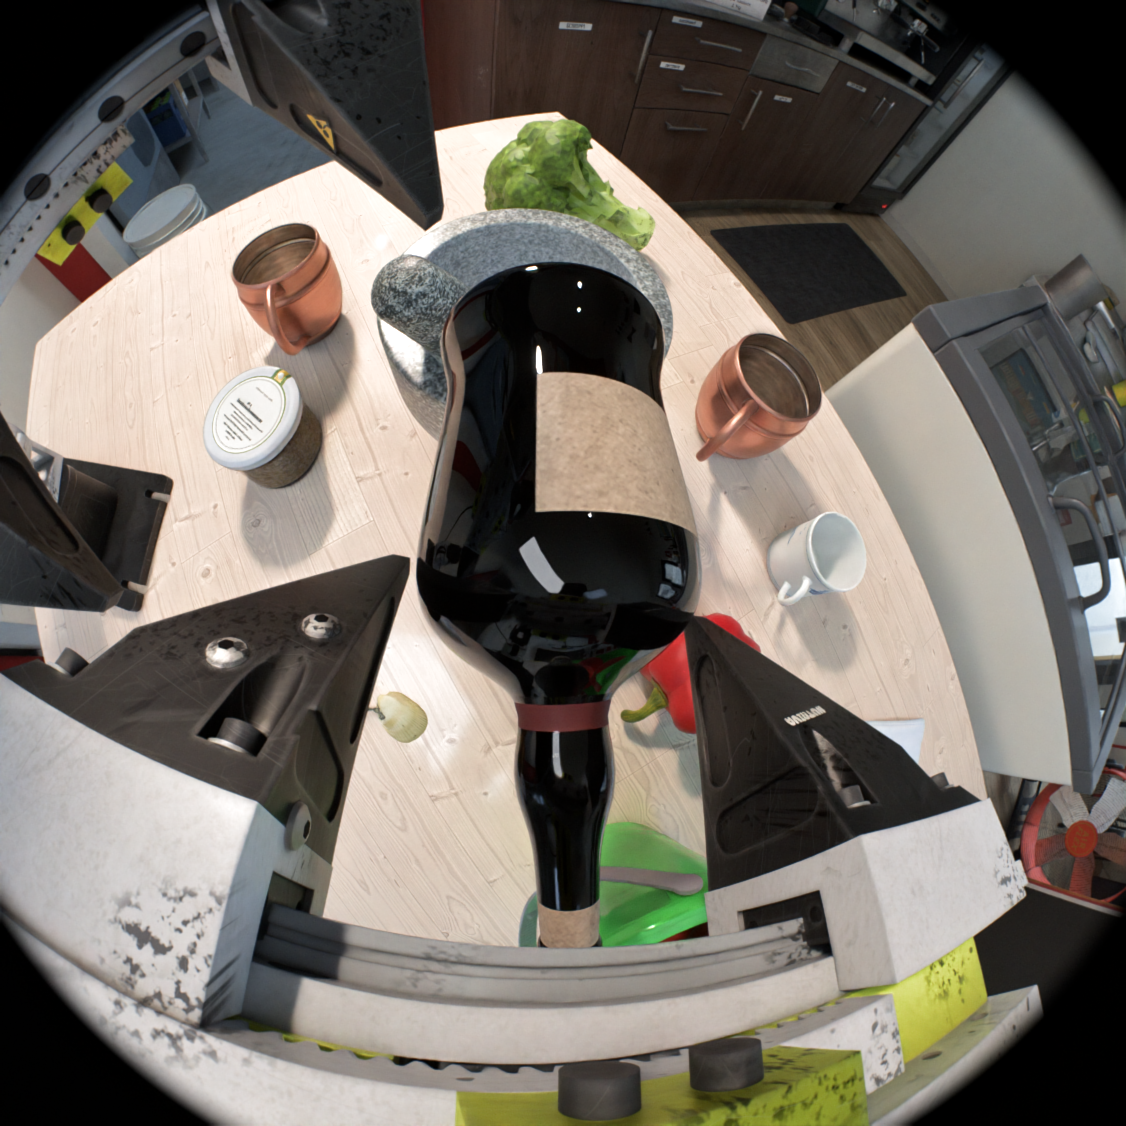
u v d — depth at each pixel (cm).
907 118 94.7
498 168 28.8
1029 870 91.8
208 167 124.9
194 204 81.1
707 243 143.0
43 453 18.8
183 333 32.1
